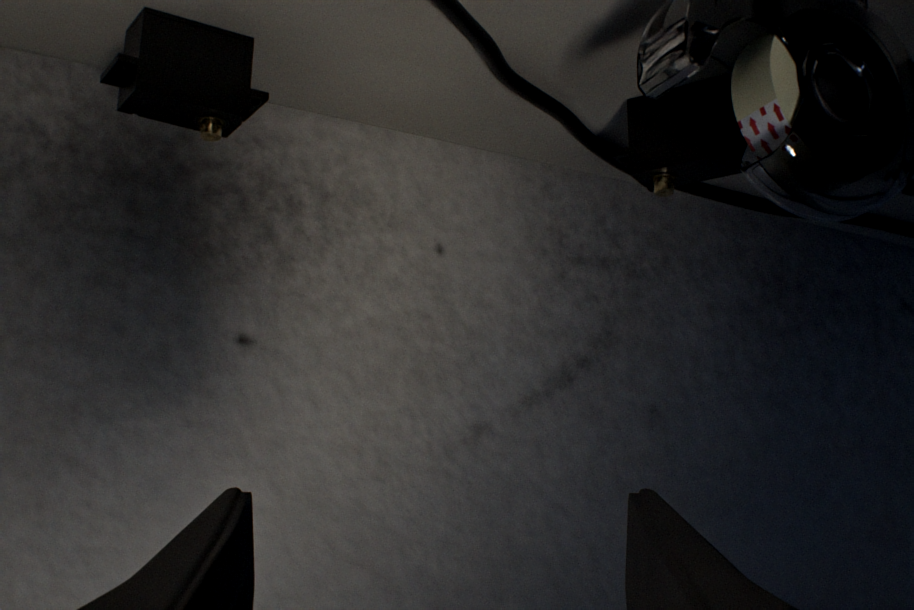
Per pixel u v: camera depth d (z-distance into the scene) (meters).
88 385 0.458
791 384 0.599
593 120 0.518
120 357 0.466
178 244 0.487
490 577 0.506
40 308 0.458
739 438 0.577
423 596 0.492
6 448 0.440
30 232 0.463
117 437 0.457
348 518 0.487
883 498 0.606
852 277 0.635
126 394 0.463
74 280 0.466
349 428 0.497
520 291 0.548
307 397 0.493
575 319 0.556
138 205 0.484
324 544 0.480
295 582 0.472
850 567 0.586
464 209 0.546
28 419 0.445
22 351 0.451
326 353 0.501
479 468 0.517
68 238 0.469
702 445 0.567
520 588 0.510
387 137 0.539
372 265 0.520
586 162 0.557
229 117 0.448
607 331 0.561
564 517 0.528
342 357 0.504
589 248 0.569
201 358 0.479
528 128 0.526
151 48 0.436
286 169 0.515
